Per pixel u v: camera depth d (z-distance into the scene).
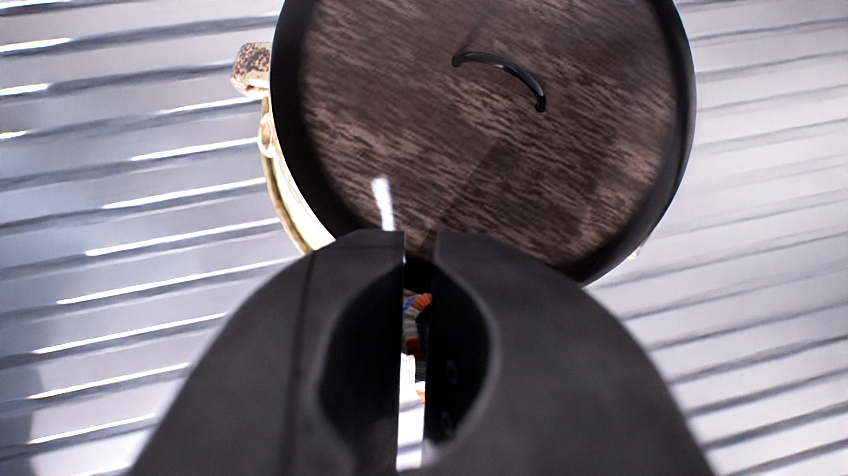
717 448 0.385
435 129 0.160
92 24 0.328
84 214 0.336
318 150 0.155
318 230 0.175
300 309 0.071
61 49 0.336
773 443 0.390
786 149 0.397
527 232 0.164
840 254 0.402
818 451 0.403
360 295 0.080
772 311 0.392
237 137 0.339
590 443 0.051
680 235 0.383
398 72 0.159
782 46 0.399
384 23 0.159
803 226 0.398
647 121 0.171
